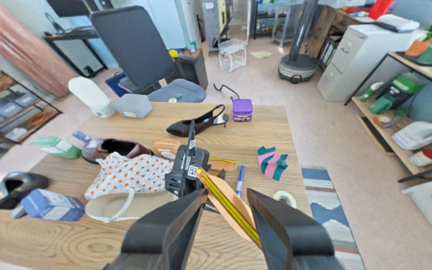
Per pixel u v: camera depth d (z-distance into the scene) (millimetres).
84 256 294
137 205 328
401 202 935
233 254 279
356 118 1473
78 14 2003
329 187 1026
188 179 202
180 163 193
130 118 594
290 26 3202
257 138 472
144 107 583
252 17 3496
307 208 323
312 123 1470
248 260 271
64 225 336
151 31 1041
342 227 864
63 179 420
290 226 60
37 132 1692
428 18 1188
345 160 1165
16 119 1704
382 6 1298
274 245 84
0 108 1429
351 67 1350
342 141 1293
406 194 965
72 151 450
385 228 850
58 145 415
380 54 1232
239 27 4472
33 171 447
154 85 1290
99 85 2419
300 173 380
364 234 838
